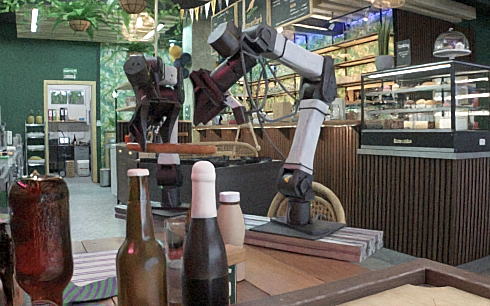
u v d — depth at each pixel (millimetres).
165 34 9515
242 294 773
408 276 663
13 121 8100
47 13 5489
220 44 932
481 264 2953
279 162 2781
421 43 6660
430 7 6238
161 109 1077
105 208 5892
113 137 8737
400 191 3208
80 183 8862
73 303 709
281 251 1058
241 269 839
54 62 8425
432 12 6587
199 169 592
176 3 6020
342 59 7546
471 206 2849
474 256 2895
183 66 7302
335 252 980
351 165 4001
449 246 2807
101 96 8909
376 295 622
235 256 682
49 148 11383
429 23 6751
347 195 4059
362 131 3549
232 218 828
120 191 6058
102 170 8234
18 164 5208
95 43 8799
